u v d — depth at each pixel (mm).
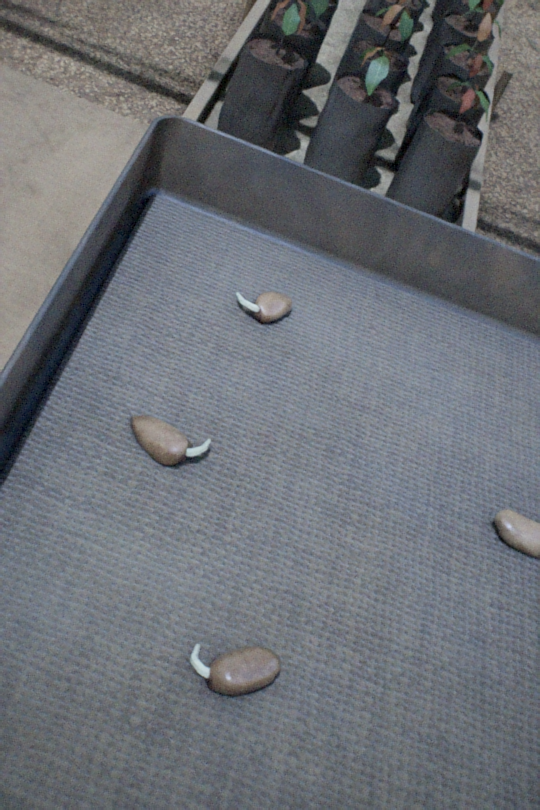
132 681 331
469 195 1946
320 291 509
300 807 318
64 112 571
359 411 455
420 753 344
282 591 374
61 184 523
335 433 441
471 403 482
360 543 401
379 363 483
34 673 323
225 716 332
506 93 2551
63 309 423
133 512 379
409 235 518
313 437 435
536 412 492
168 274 483
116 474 389
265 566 380
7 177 514
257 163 512
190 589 363
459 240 514
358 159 1821
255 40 1812
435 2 2589
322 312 497
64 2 2200
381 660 366
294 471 418
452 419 470
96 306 452
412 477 436
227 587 368
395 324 508
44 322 386
